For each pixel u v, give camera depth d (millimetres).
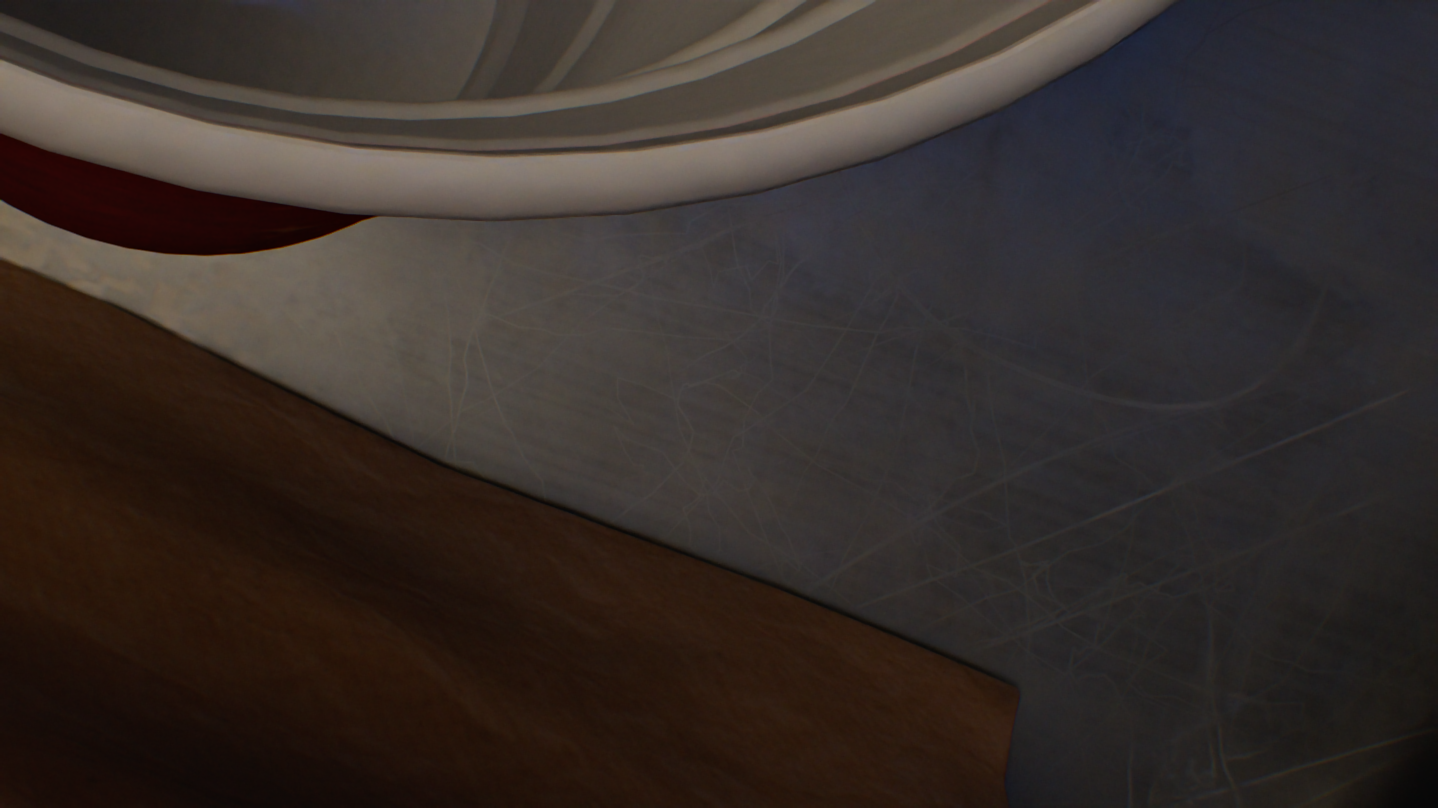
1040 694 295
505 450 288
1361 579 292
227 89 82
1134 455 288
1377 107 280
